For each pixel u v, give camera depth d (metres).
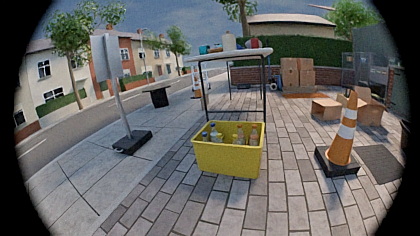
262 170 0.792
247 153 0.682
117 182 0.788
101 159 1.071
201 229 0.487
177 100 3.027
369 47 1.566
